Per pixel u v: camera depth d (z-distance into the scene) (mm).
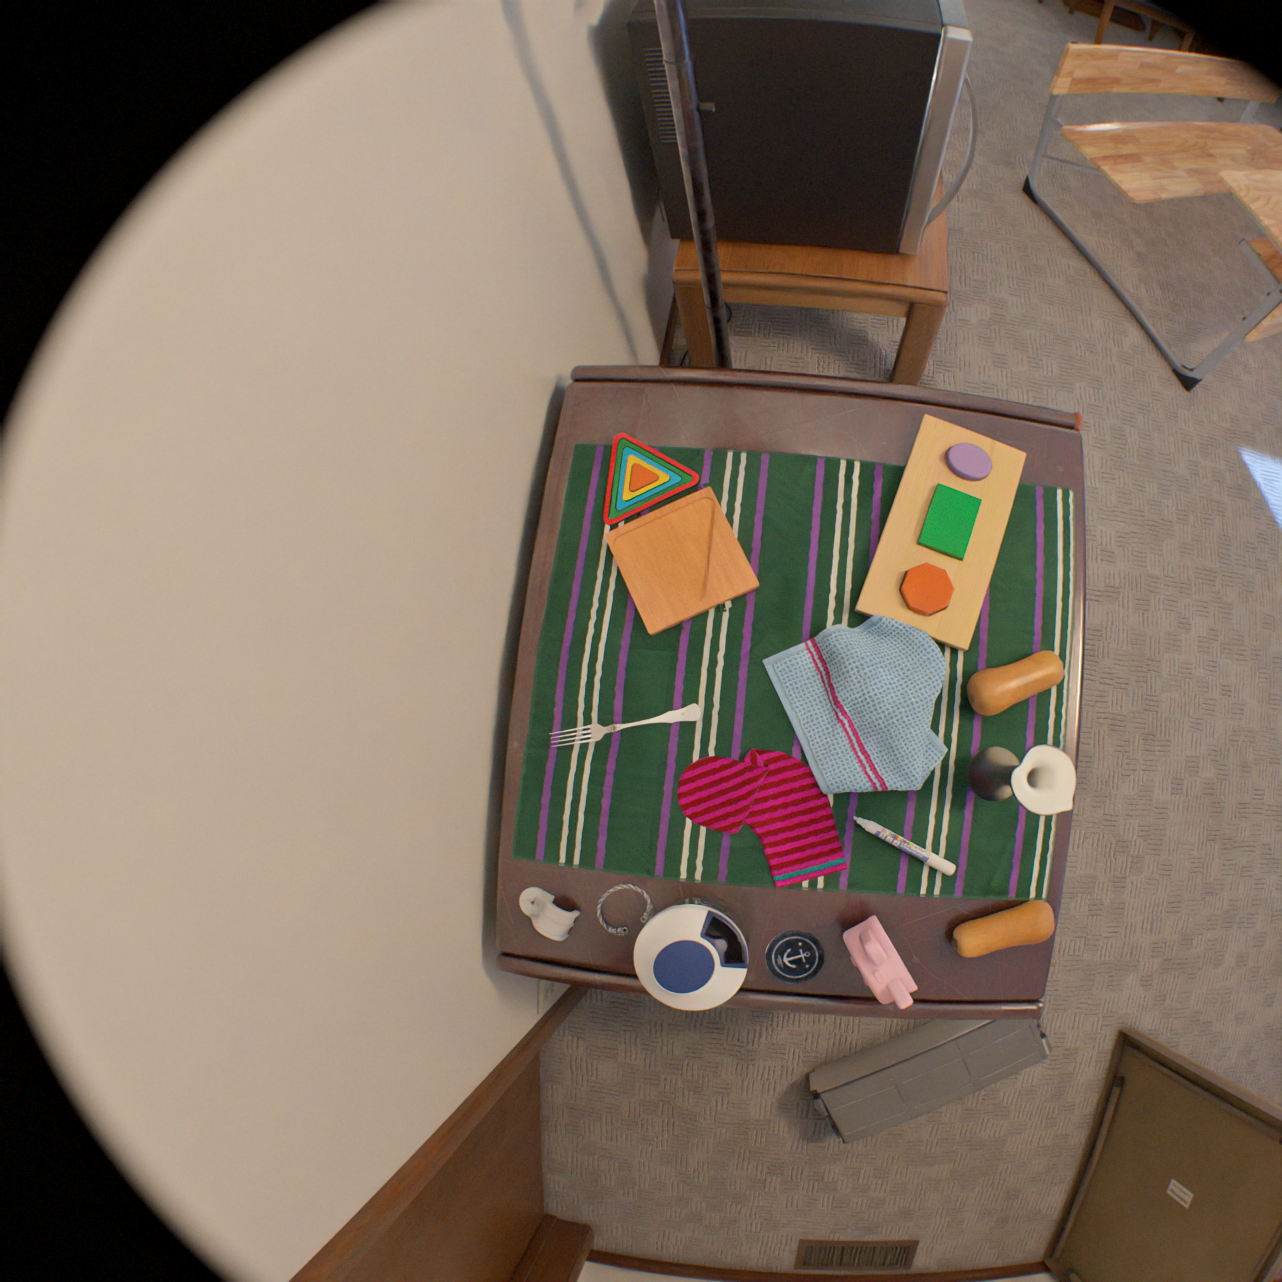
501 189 670
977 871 921
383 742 670
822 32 687
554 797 939
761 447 971
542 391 979
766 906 924
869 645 925
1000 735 934
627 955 922
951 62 714
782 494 964
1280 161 1408
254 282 344
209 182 249
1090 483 1734
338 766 585
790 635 941
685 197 1147
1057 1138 1597
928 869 922
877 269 1299
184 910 363
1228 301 1780
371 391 548
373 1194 562
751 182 1093
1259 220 1041
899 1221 1587
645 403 980
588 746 943
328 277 429
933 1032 1566
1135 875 1654
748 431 973
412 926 741
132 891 310
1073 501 957
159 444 305
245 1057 406
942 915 918
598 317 1166
